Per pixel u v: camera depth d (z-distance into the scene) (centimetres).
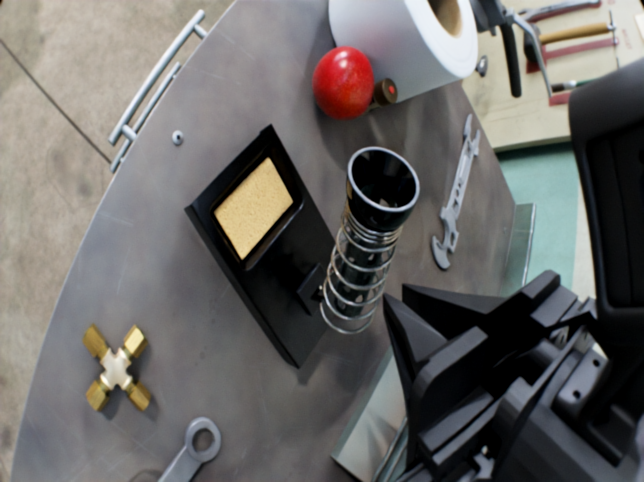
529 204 60.5
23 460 15.8
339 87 28.6
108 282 22.0
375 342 38.0
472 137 52.1
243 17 28.4
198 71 26.1
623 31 48.0
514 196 66.9
